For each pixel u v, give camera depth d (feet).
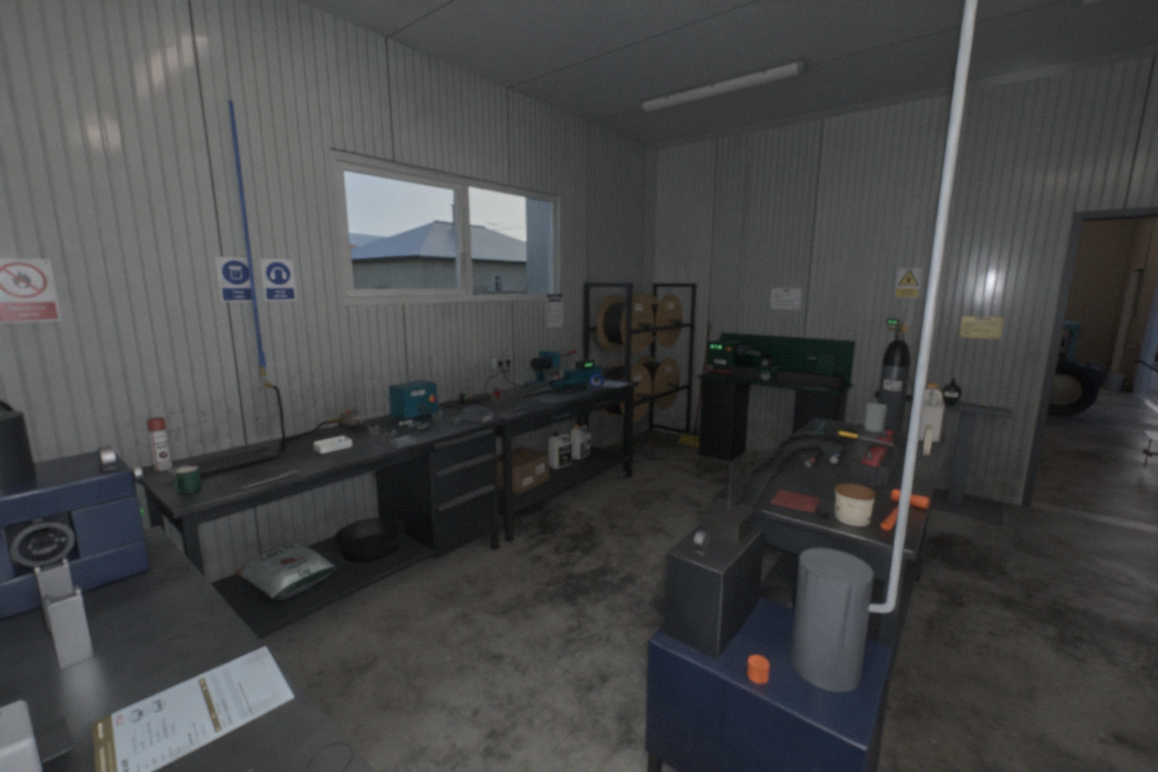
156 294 7.653
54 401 6.936
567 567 10.187
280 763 2.942
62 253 6.827
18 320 6.577
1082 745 6.259
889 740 6.323
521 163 13.108
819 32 9.693
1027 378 12.688
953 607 8.942
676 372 18.098
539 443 14.992
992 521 12.144
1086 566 10.259
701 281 17.782
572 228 14.997
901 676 7.360
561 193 14.438
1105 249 32.565
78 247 6.940
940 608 8.914
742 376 16.033
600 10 8.932
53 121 6.619
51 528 4.344
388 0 8.631
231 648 3.871
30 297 6.635
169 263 7.730
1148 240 28.107
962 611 8.833
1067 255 11.906
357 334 10.202
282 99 8.657
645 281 18.554
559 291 14.926
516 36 9.871
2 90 6.255
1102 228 32.512
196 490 6.764
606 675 7.368
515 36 9.871
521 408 11.276
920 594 9.318
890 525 5.753
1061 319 12.131
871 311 14.627
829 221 14.970
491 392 13.131
